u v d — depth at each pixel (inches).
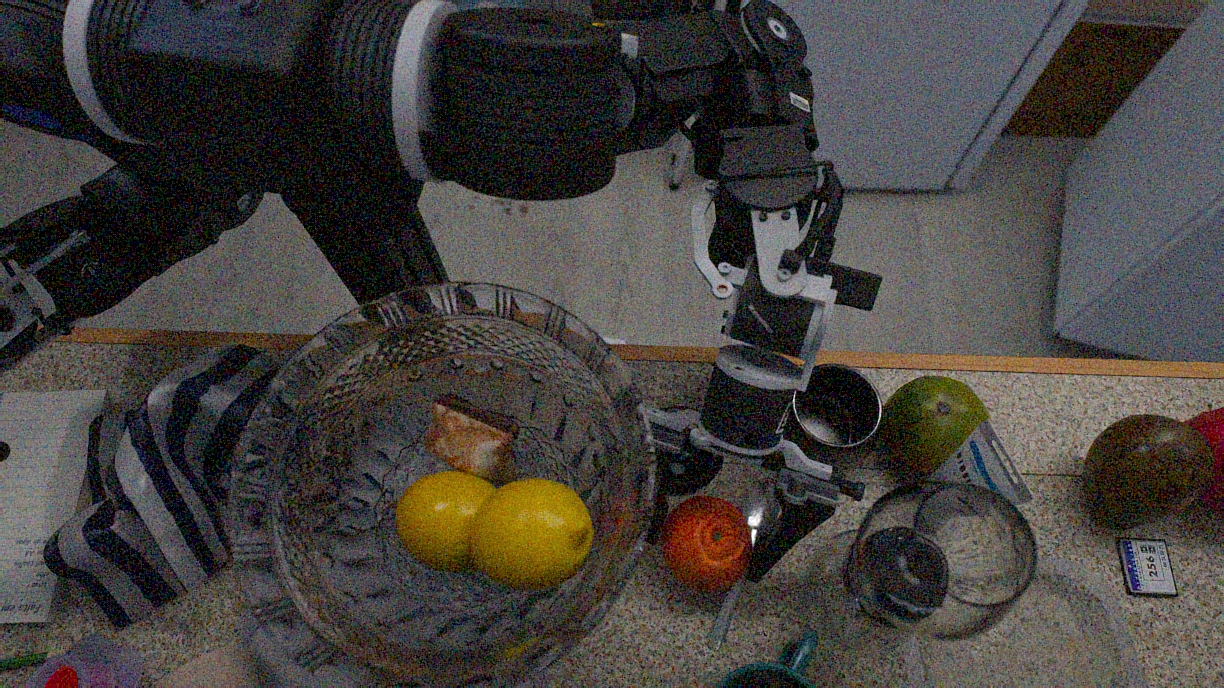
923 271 67.93
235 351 25.23
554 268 68.92
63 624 23.29
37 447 25.30
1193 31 52.72
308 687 22.37
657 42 19.19
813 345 18.80
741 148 19.88
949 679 22.08
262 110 16.06
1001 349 64.66
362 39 16.17
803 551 23.65
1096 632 22.50
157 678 22.60
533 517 15.87
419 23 16.14
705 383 26.02
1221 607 22.71
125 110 17.52
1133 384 25.64
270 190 19.01
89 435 25.35
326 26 16.14
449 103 16.90
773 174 19.40
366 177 17.93
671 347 26.98
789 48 22.03
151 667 22.72
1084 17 60.67
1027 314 65.94
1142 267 51.29
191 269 69.77
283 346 26.91
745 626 22.80
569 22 16.97
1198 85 50.12
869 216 70.38
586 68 15.82
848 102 60.15
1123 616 22.67
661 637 22.73
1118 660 22.18
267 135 16.86
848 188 71.70
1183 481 21.18
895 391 24.46
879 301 66.78
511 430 19.11
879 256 68.63
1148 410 25.26
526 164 16.34
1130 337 58.15
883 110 60.79
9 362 22.21
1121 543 23.40
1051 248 68.55
